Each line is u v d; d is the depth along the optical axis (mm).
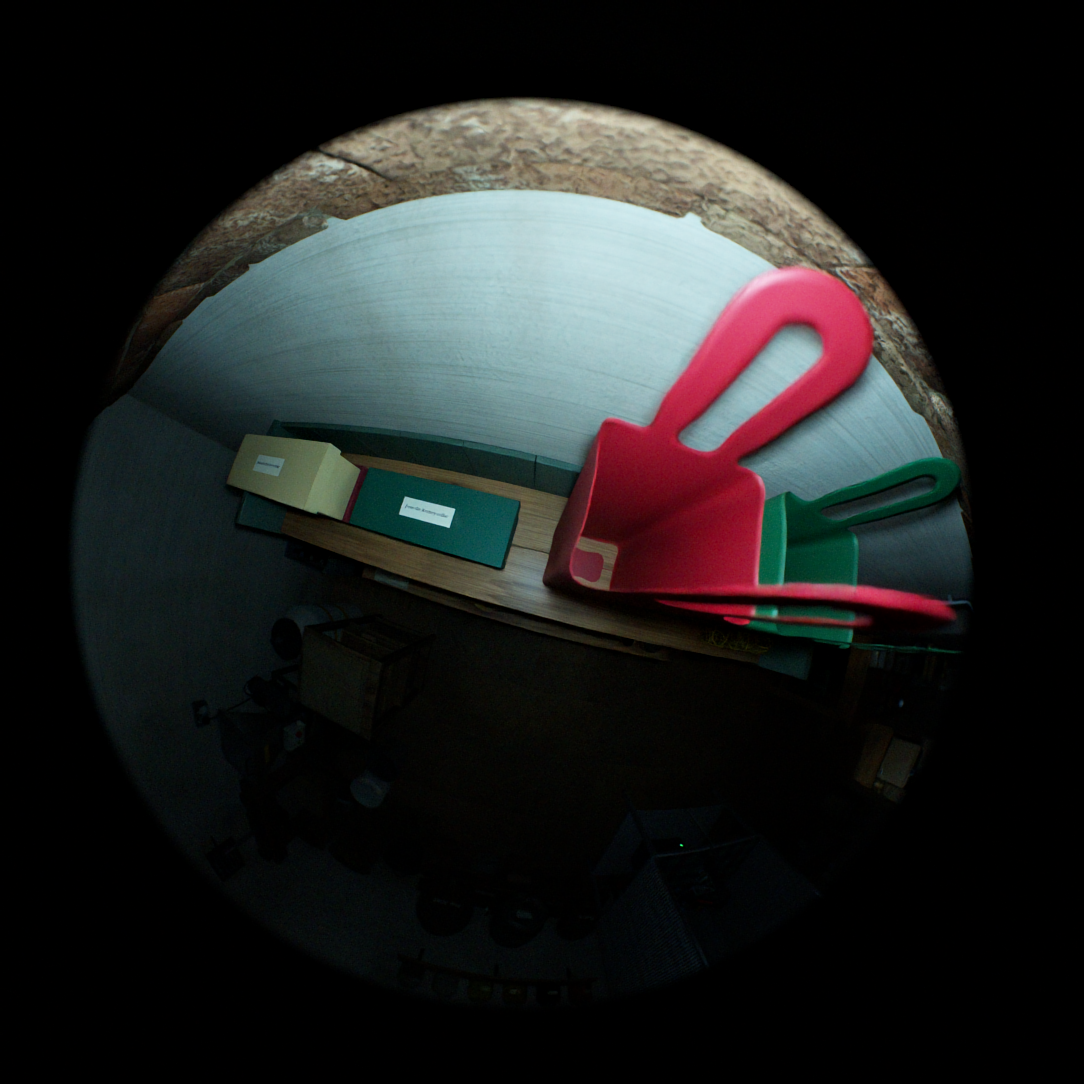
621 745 1607
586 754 1610
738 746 1539
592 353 182
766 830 1323
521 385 246
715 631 396
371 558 467
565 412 273
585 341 172
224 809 577
